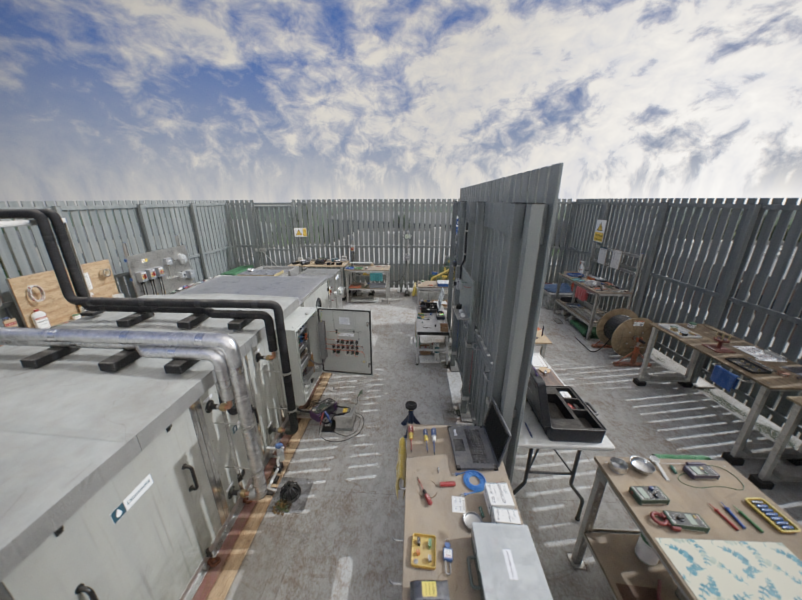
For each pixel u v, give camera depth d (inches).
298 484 94.01
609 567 61.95
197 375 66.74
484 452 66.86
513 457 70.48
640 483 58.11
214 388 72.81
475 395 113.35
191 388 62.45
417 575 45.36
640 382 141.94
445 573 45.58
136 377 65.17
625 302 195.37
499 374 74.93
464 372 118.20
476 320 115.16
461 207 134.10
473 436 71.37
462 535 50.85
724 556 45.61
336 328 127.95
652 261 171.78
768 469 89.41
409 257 268.68
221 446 75.76
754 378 93.25
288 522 82.89
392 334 200.01
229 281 159.33
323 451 106.72
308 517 84.24
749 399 120.10
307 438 112.60
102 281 158.27
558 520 82.98
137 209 187.58
